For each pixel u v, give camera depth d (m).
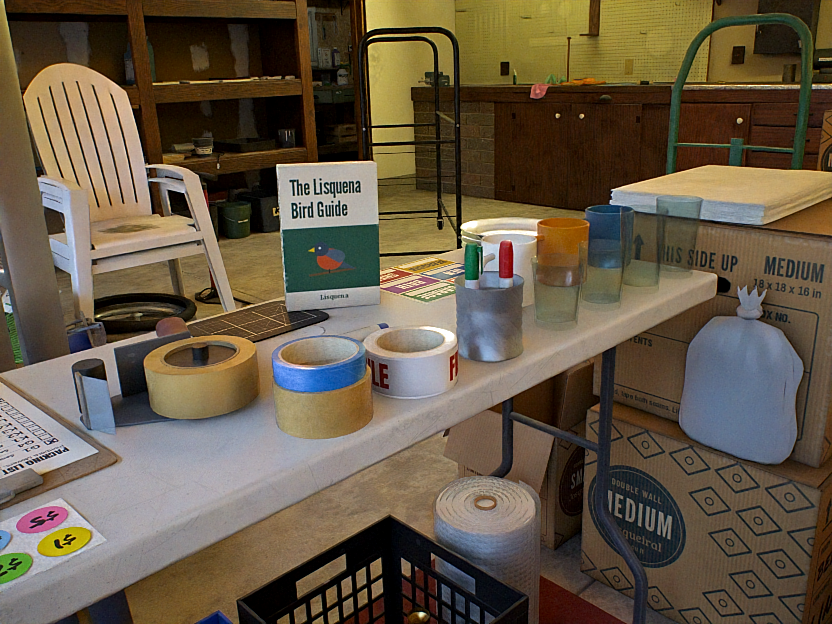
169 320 0.935
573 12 5.910
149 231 3.093
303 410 0.711
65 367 0.921
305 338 0.782
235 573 1.699
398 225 5.360
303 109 5.142
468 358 0.901
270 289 3.899
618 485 1.526
